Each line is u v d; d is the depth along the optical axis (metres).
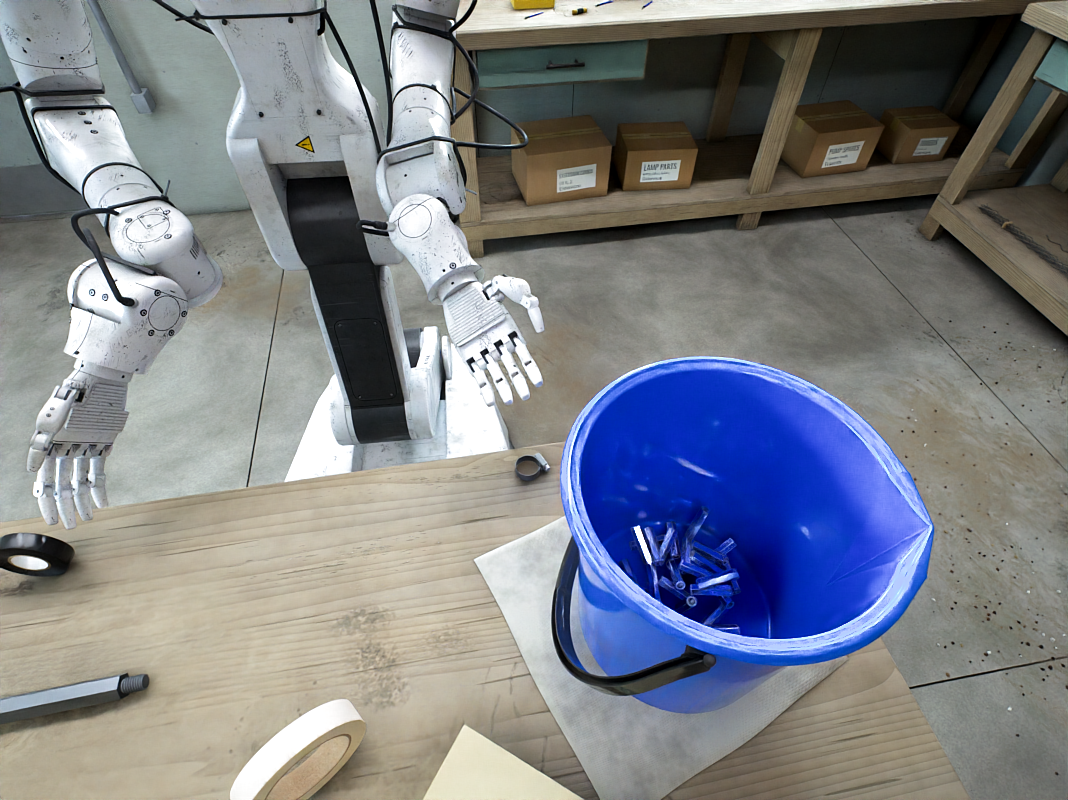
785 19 1.952
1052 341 2.188
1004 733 1.340
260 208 0.848
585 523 0.425
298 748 0.466
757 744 0.567
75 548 0.701
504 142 2.741
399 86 0.804
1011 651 1.458
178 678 0.606
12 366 2.097
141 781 0.547
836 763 0.557
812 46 2.101
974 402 1.991
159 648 0.625
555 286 2.401
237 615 0.648
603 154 2.376
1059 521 1.695
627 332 2.219
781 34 2.201
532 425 1.924
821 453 0.523
